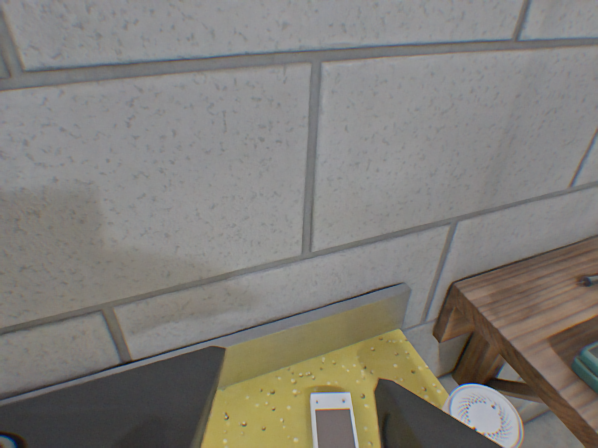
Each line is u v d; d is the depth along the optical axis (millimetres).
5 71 230
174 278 369
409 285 529
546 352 469
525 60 379
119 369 397
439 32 325
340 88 320
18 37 221
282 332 445
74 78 249
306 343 476
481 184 463
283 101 309
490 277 573
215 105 290
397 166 394
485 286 557
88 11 227
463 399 340
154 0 237
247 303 427
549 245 622
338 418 423
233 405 448
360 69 317
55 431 56
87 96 254
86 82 252
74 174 279
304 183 364
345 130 346
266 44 278
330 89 318
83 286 335
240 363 449
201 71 275
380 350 514
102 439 56
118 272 341
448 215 473
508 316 514
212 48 266
